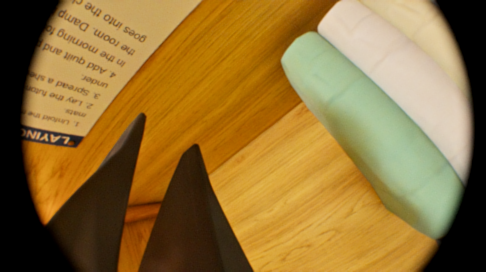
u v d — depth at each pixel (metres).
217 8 0.220
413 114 0.202
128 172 0.063
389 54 0.209
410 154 0.183
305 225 0.513
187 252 0.079
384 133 0.198
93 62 0.191
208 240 0.075
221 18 0.234
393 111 0.202
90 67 0.193
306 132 0.559
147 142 0.352
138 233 0.536
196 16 0.215
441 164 0.172
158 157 0.412
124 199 0.055
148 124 0.316
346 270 0.447
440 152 0.185
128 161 0.066
